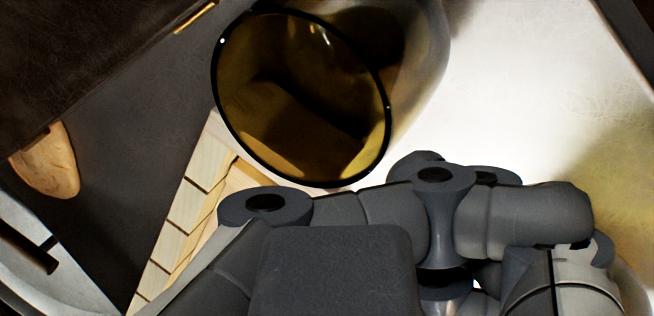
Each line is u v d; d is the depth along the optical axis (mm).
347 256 71
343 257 71
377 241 74
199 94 446
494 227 148
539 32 335
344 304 64
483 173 181
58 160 528
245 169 408
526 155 370
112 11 344
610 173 354
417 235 148
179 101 456
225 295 118
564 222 144
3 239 896
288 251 73
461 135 380
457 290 160
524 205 147
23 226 945
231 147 382
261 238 133
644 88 327
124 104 479
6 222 960
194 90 446
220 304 117
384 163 411
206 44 424
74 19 357
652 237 362
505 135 369
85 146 519
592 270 138
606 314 126
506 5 335
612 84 332
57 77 384
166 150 484
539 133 360
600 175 357
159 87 458
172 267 456
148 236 539
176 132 471
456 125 379
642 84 327
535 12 331
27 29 375
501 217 147
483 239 149
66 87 385
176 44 434
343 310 63
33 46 380
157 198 513
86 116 502
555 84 344
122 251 563
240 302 120
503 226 147
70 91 385
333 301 64
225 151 386
